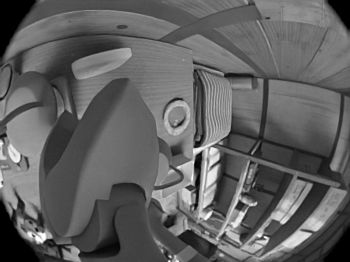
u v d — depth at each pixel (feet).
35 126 0.179
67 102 0.475
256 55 1.265
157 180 0.597
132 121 0.242
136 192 0.275
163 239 0.693
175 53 1.168
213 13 0.542
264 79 3.078
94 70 0.551
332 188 0.828
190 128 1.584
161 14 0.555
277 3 0.226
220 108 2.215
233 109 4.223
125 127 0.214
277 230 2.885
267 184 3.590
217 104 2.113
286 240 1.584
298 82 2.197
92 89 0.724
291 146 2.798
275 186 3.326
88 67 0.455
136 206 0.233
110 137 0.172
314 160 2.118
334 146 1.452
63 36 0.394
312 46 0.432
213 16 0.569
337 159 1.308
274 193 3.347
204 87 1.757
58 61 0.450
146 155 0.294
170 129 1.292
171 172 1.490
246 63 1.758
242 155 2.748
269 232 3.369
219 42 1.047
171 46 1.110
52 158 0.188
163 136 1.307
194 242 3.995
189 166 1.469
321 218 0.847
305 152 2.353
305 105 2.229
